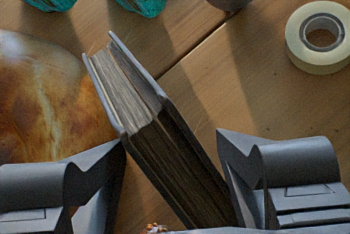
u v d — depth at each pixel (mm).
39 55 409
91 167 161
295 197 127
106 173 178
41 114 387
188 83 421
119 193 195
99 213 178
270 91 404
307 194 128
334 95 393
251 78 411
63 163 139
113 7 458
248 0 396
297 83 402
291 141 139
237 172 172
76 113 377
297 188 131
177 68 427
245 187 181
